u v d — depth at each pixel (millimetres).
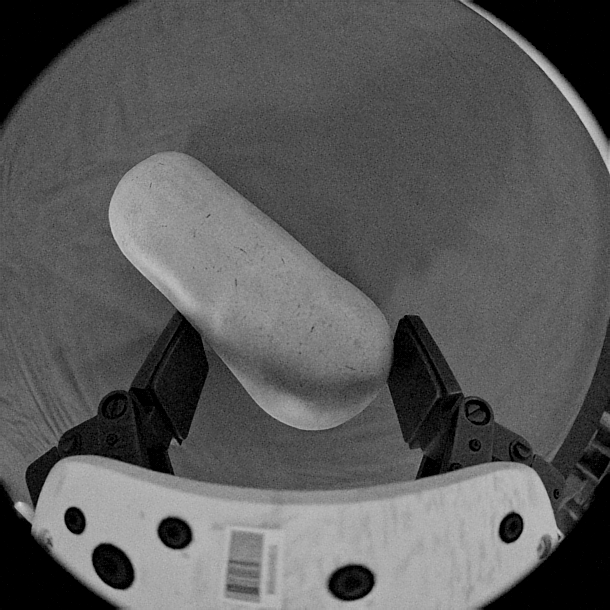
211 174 81
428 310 131
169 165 71
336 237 121
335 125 112
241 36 94
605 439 942
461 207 124
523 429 163
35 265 104
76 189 102
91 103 90
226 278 71
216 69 99
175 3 73
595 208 140
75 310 113
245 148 110
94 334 117
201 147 108
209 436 132
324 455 140
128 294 116
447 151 118
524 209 129
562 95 111
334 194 118
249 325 72
